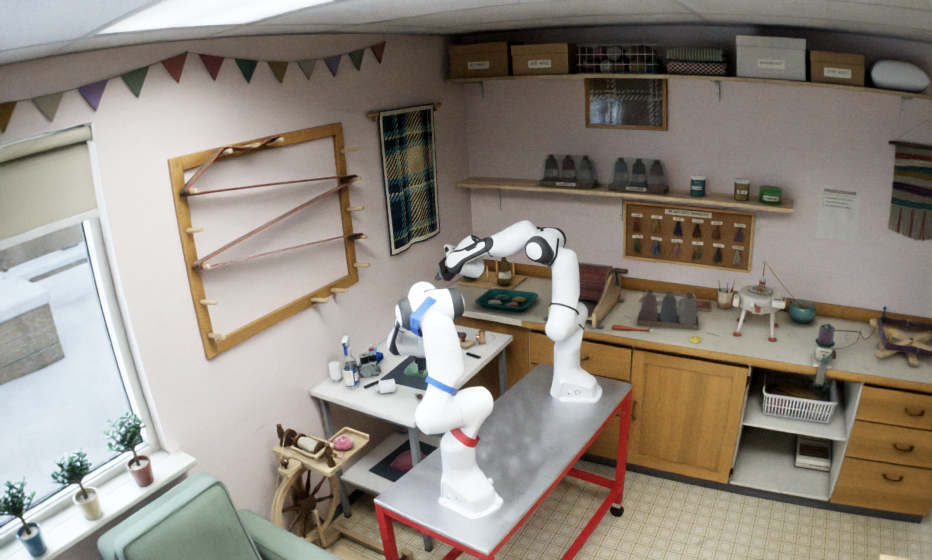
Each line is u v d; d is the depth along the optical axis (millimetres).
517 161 3479
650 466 2980
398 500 1922
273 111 2260
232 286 2206
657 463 2952
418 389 2605
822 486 2613
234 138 2112
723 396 2660
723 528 2611
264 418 2424
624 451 2642
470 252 2477
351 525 2853
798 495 2606
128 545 1501
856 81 2192
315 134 2459
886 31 1978
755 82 2433
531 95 3294
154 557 1541
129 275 1794
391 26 2451
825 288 2786
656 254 3218
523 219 3587
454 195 3553
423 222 3253
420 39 3041
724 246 3002
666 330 2820
